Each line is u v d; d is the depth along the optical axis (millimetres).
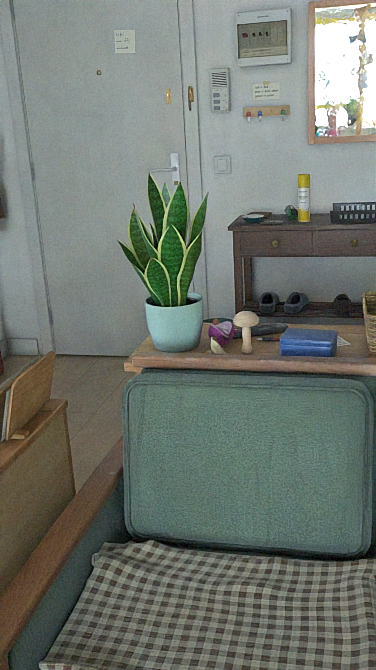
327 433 1460
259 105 3457
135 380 1579
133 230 1875
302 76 3370
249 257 3645
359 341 1871
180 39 3450
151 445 1566
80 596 1419
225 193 3632
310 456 1476
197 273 3788
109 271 3924
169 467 1560
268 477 1505
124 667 1240
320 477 1475
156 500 1574
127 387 1590
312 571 1454
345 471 1469
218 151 3574
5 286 4112
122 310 3980
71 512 1468
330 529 1491
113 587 1439
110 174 3748
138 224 1760
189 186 3651
